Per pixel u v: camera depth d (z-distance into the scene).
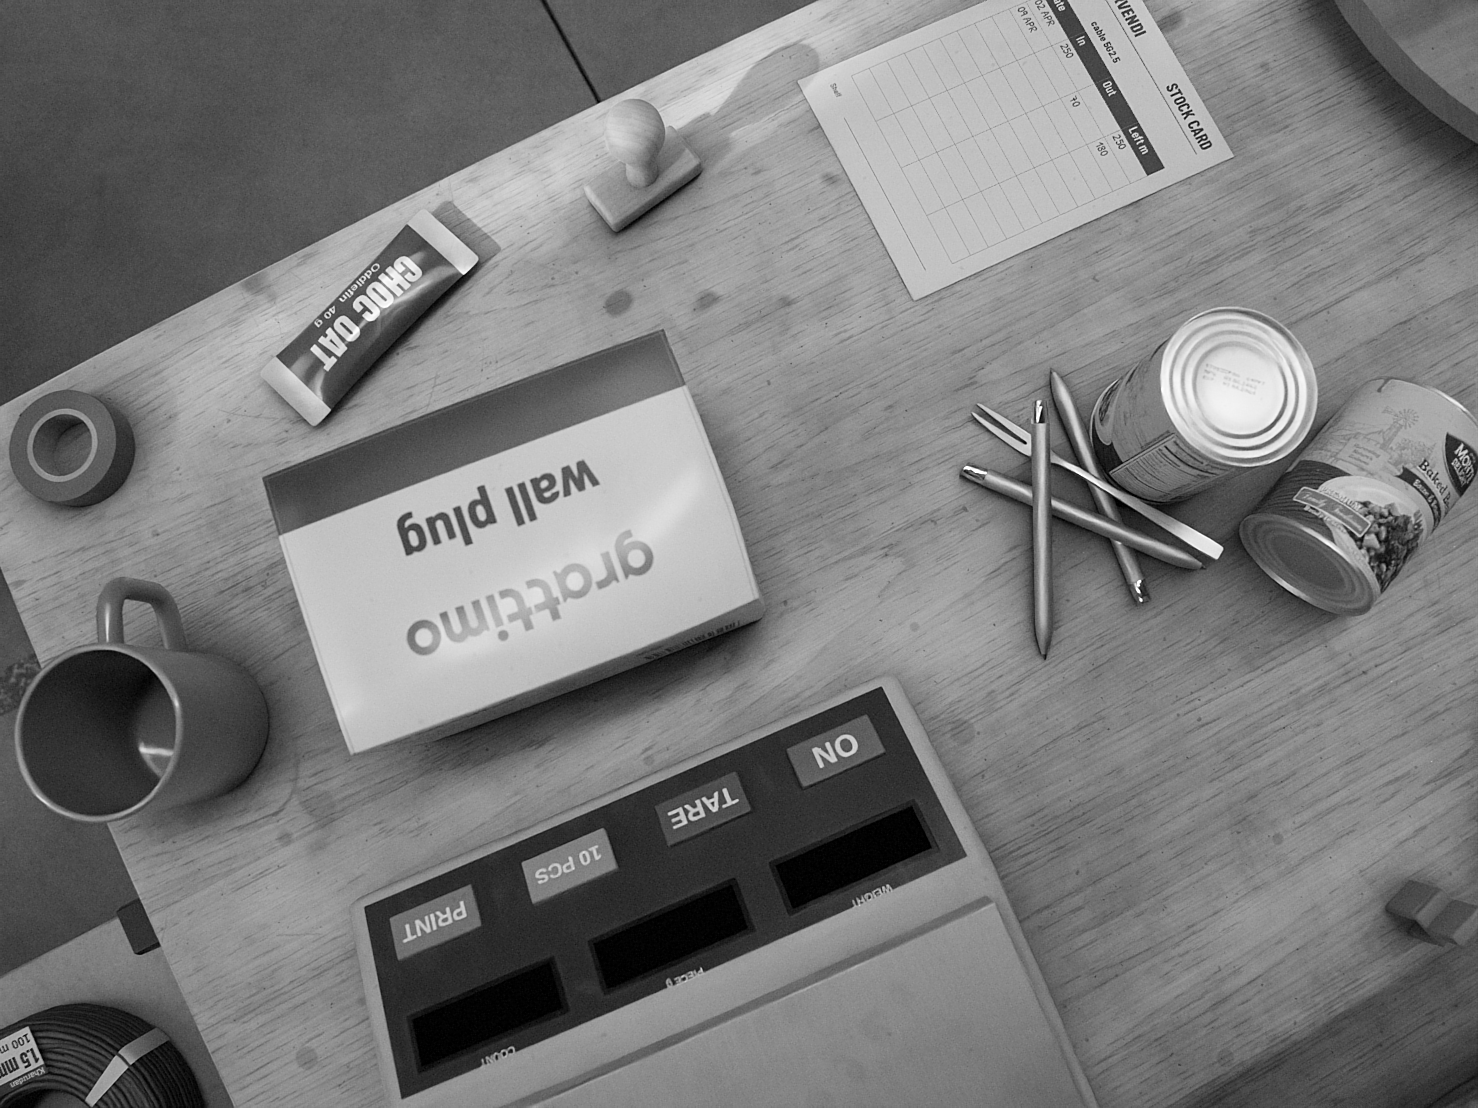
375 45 1.577
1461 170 0.600
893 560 0.572
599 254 0.593
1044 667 0.564
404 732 0.442
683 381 0.461
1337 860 0.551
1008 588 0.570
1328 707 0.561
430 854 0.552
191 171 1.553
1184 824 0.554
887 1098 0.447
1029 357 0.586
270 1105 0.536
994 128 0.602
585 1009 0.475
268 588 0.570
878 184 0.597
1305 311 0.589
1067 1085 0.448
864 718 0.520
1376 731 0.560
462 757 0.559
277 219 1.542
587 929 0.494
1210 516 0.575
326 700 0.562
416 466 0.456
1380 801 0.555
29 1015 0.758
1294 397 0.480
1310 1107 0.535
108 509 0.576
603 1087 0.448
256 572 0.571
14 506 0.576
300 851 0.553
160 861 0.552
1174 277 0.592
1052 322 0.588
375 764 0.558
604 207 0.579
